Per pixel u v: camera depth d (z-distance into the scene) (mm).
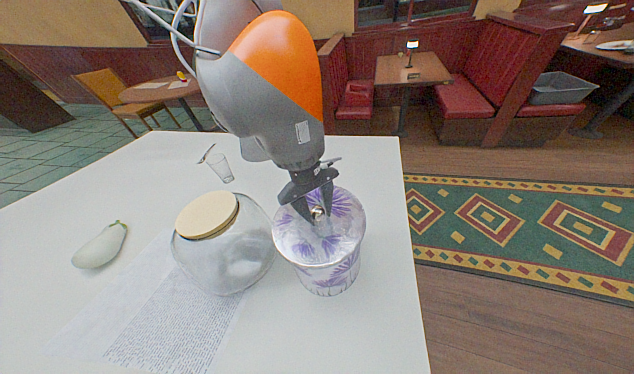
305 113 269
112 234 670
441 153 2277
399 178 794
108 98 2932
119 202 856
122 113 2916
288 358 437
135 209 816
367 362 421
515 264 1365
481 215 1644
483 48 2385
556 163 2003
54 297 602
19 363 509
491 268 1355
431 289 1294
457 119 2130
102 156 2957
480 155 2188
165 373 450
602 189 1746
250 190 828
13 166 2932
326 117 2395
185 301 542
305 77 249
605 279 1293
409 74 2039
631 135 2196
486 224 1583
